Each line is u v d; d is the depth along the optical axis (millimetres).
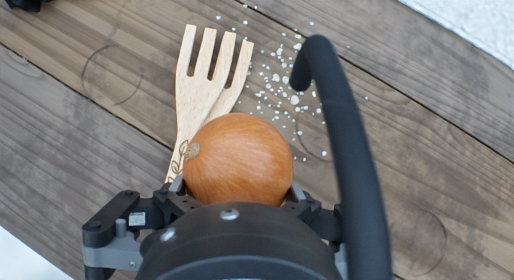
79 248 367
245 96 400
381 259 52
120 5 411
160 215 206
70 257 365
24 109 388
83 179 379
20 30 402
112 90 395
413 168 396
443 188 394
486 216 391
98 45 403
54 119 387
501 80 418
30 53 398
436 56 418
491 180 398
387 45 417
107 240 155
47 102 390
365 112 403
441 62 417
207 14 414
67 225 370
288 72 407
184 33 391
